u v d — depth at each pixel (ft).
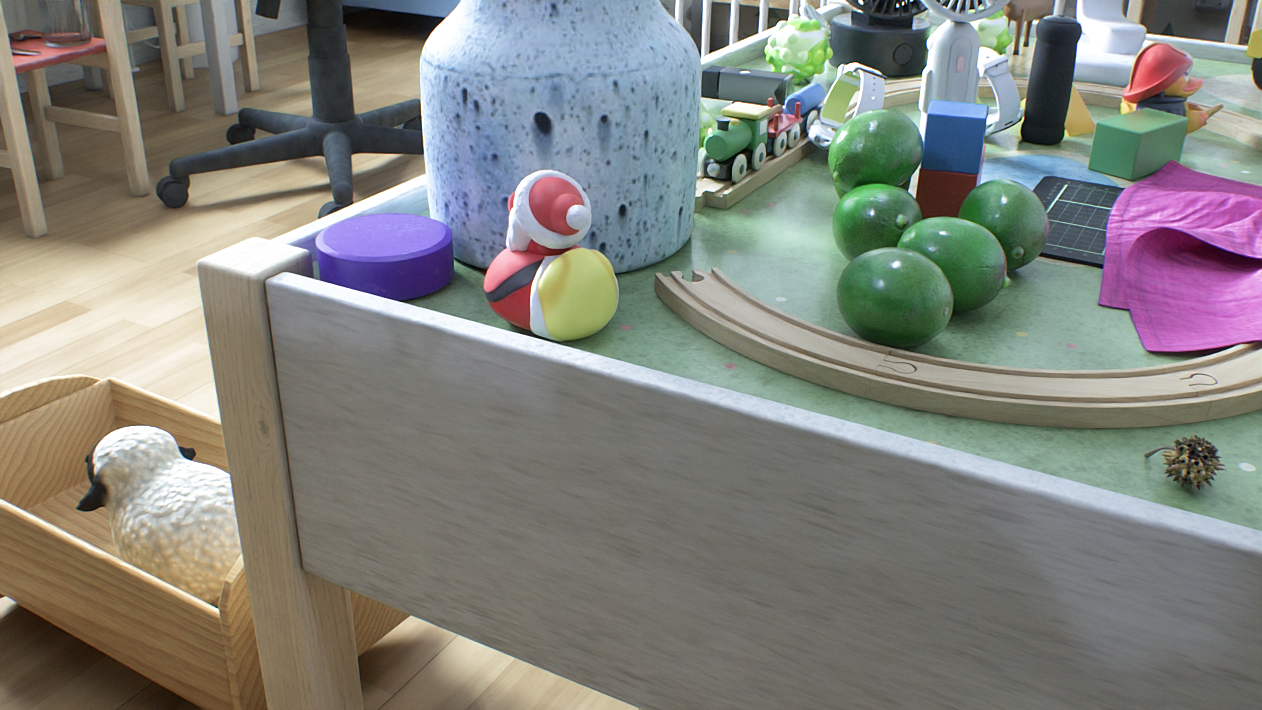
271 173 7.827
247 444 2.438
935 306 2.049
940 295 2.055
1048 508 1.632
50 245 6.625
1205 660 1.603
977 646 1.777
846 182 2.529
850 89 3.235
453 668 3.583
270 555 2.551
